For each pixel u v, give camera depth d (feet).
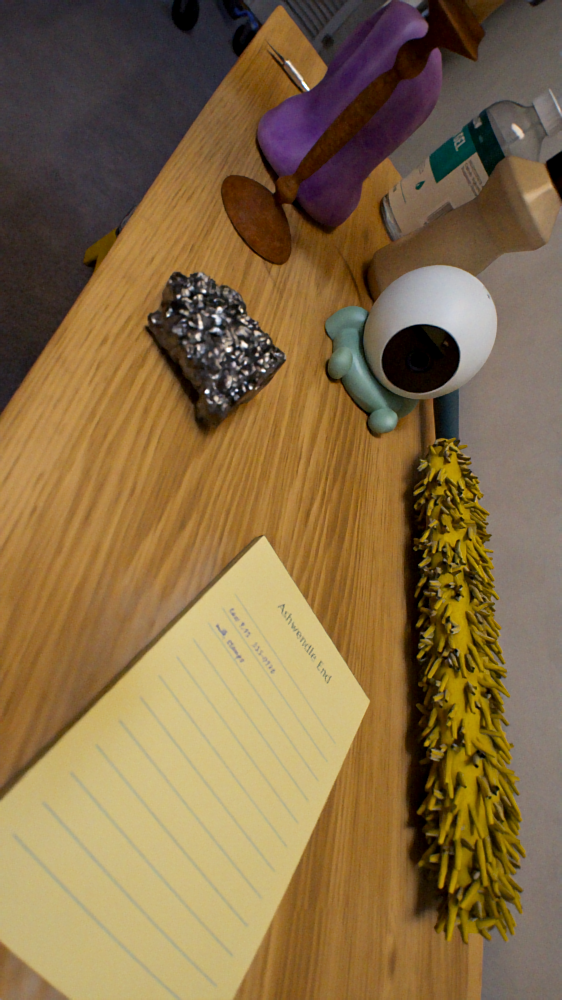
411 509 1.065
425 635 0.822
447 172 1.287
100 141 4.235
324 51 7.705
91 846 0.403
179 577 0.569
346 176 1.003
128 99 4.676
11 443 0.472
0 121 3.527
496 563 1.207
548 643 1.027
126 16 5.043
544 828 0.877
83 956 0.374
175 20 5.698
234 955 0.464
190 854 0.463
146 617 0.524
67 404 0.527
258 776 0.544
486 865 0.660
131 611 0.513
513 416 1.394
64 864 0.385
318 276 1.051
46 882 0.373
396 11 0.801
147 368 0.625
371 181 1.486
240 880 0.493
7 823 0.366
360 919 0.624
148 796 0.449
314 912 0.576
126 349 0.608
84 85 4.283
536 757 0.942
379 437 1.050
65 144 3.930
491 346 0.893
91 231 3.876
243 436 0.724
